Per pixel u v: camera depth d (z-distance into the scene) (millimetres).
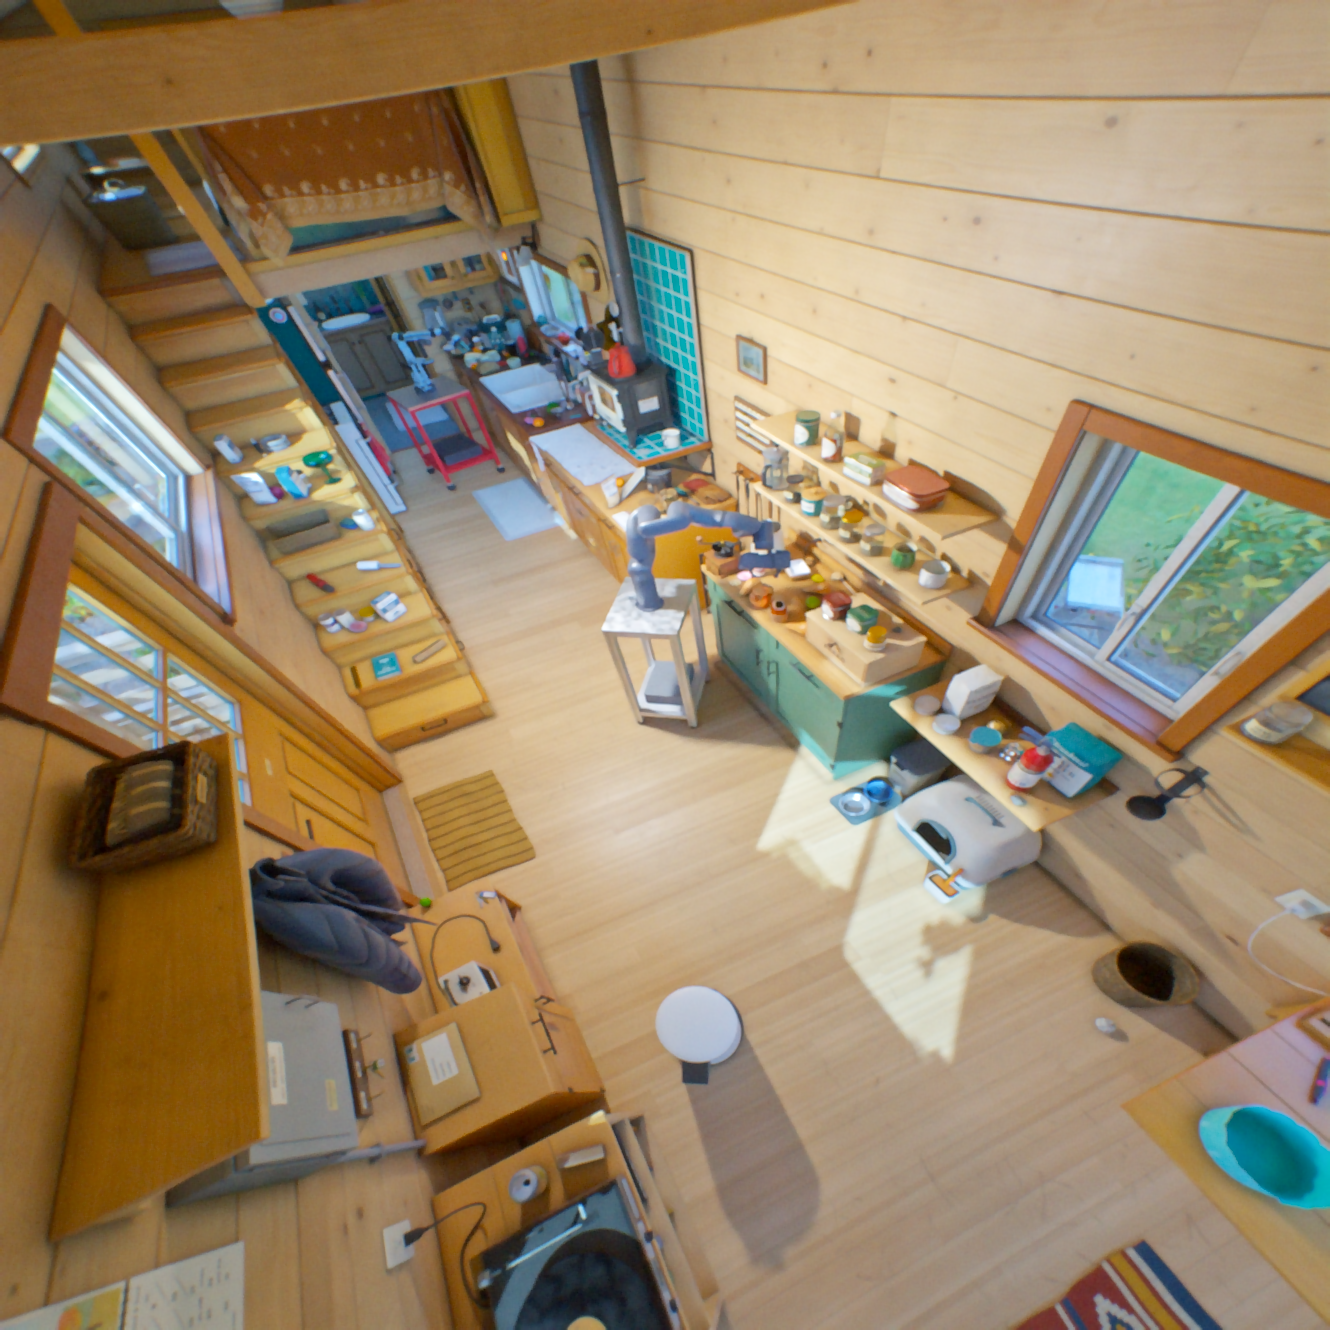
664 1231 1795
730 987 2581
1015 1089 2259
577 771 3394
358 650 3588
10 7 4593
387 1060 1777
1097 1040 2332
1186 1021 2347
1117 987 2295
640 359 3224
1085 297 1437
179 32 1038
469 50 1161
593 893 2919
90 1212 865
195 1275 992
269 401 3646
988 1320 1923
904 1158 2165
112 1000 1046
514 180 3662
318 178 3409
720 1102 2321
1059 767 2107
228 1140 896
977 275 1624
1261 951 1984
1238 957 2079
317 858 1620
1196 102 1152
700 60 2101
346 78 1130
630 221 2966
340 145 3352
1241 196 1153
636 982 2633
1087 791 2173
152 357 3605
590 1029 2530
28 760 1208
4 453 1734
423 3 1106
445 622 4258
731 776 3270
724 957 2664
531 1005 2039
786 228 2120
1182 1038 2315
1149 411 1436
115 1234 927
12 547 1528
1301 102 1056
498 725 3672
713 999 2182
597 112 2438
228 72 1080
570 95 2884
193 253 3868
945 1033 2393
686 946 2712
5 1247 814
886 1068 2338
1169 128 1194
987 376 1744
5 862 1054
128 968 1080
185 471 3277
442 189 3624
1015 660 2244
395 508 5360
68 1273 859
